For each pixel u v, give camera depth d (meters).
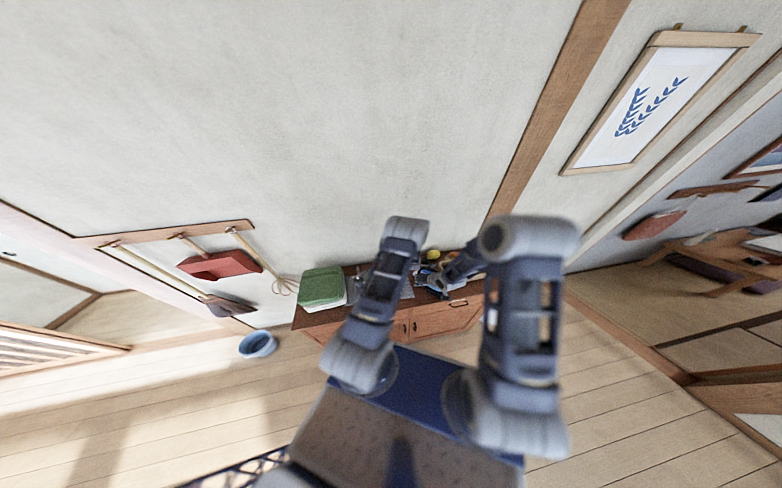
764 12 0.575
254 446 0.976
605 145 0.818
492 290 0.896
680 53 0.605
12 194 0.542
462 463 0.351
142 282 0.879
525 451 0.243
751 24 0.592
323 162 0.647
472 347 1.359
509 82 0.579
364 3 0.413
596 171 0.911
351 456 0.365
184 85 0.451
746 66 0.691
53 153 0.494
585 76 0.600
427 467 0.349
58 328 1.659
